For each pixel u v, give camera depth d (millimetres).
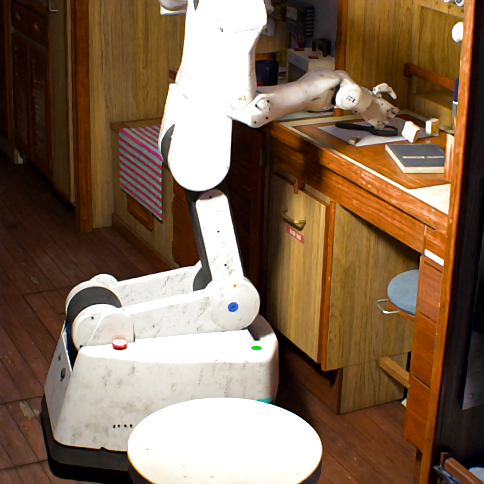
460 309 2232
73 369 2961
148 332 3010
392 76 3500
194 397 2935
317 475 2035
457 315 2234
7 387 3494
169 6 3133
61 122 4718
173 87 2936
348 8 3342
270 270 3494
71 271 4361
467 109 2056
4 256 4485
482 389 2322
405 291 3028
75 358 3152
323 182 3151
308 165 3213
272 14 4193
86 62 4478
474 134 2092
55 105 4764
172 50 4667
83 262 4446
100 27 4488
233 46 2607
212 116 2830
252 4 2571
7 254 4505
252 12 2570
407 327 3386
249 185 3558
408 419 2895
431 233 2275
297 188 3248
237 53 2618
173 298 3013
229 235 3001
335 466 3122
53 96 4772
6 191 5216
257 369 2933
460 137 2086
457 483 2286
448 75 3566
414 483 3027
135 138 4421
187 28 2865
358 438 3263
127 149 4478
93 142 4654
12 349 3736
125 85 4628
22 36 5169
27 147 5289
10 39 5354
